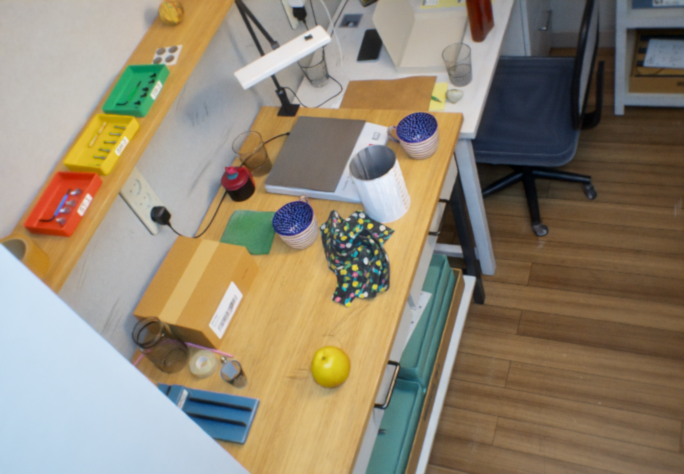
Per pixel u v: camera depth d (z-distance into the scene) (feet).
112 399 2.673
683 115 8.885
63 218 4.255
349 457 4.521
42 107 4.517
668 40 9.034
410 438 6.539
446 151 5.807
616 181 8.584
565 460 6.873
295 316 5.264
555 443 6.992
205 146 6.126
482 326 7.945
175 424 3.048
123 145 4.530
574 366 7.392
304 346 5.091
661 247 7.912
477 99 6.614
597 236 8.214
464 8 7.436
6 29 4.221
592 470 6.754
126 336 5.454
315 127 6.204
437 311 6.985
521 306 7.958
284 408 4.847
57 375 2.413
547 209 8.619
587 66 6.945
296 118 6.542
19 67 4.330
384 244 5.427
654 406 6.941
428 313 7.084
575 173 8.384
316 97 7.250
